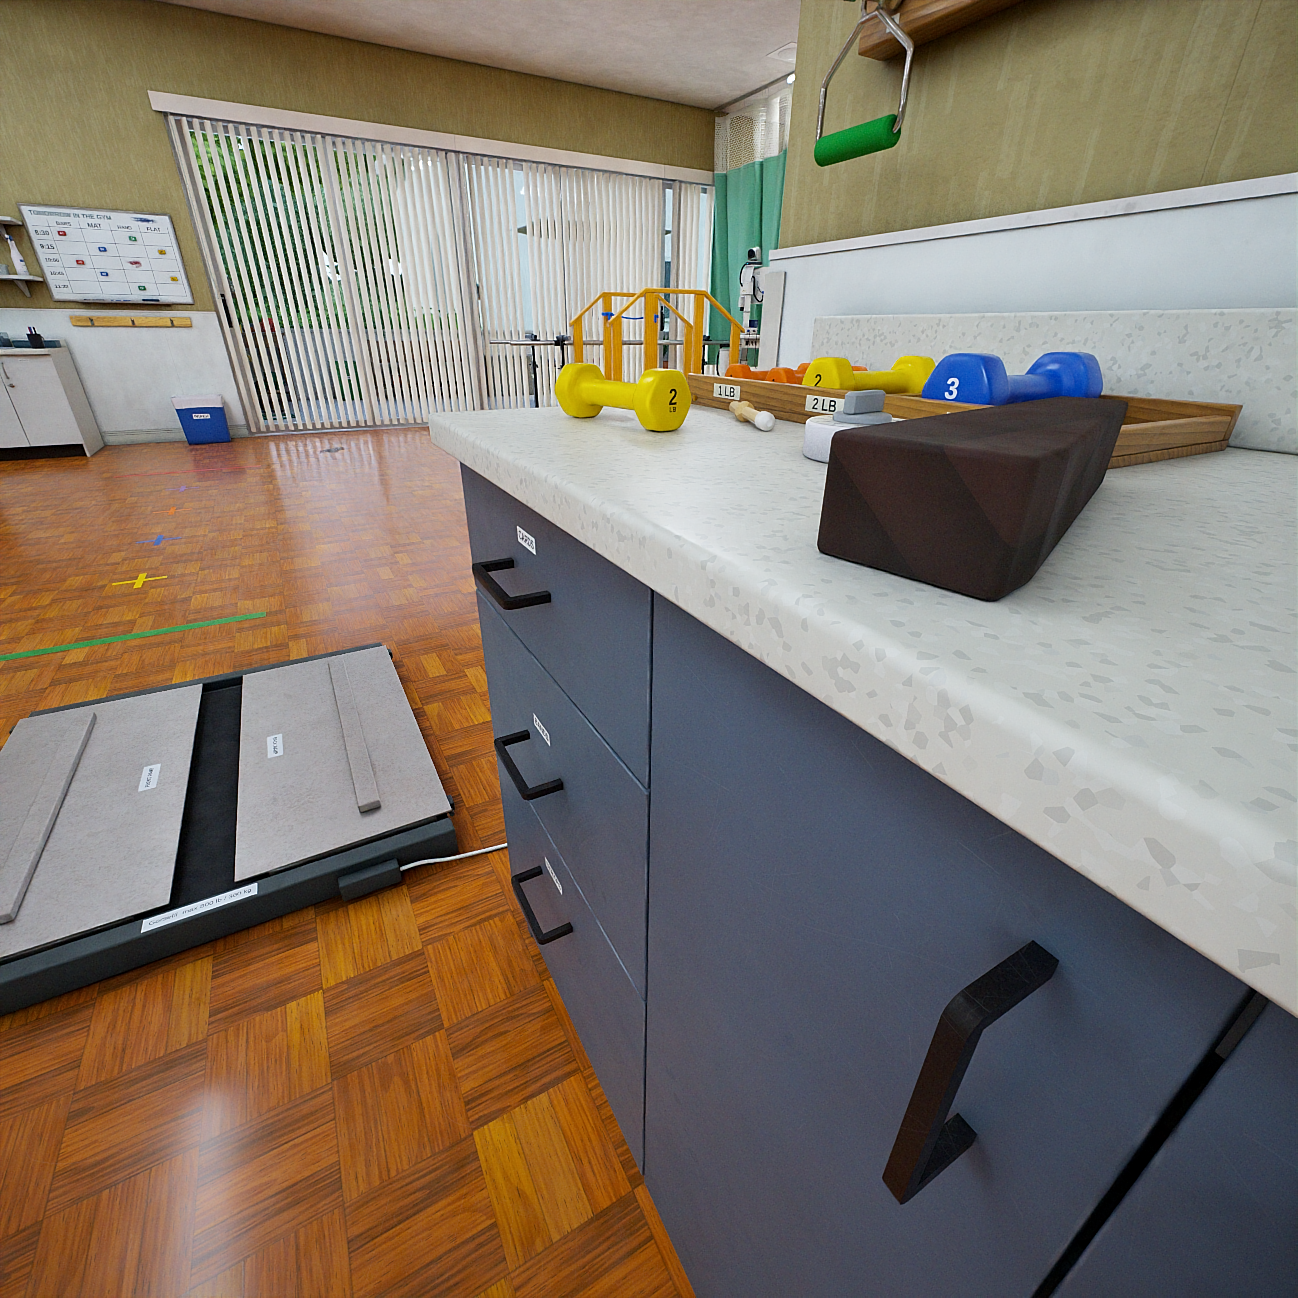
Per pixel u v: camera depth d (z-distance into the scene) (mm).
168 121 4778
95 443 5077
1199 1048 154
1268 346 473
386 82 5274
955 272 703
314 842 1143
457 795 1371
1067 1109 191
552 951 832
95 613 2220
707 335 7589
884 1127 274
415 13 4642
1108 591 220
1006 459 192
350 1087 843
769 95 6196
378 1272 678
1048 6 582
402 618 2203
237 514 3402
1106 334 561
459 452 577
